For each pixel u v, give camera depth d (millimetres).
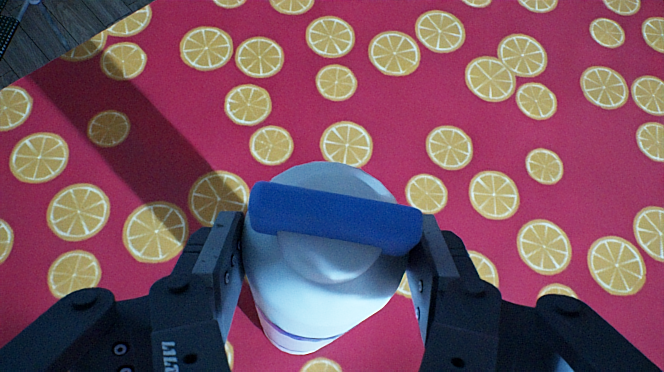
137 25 407
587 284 366
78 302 106
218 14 418
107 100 381
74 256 339
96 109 378
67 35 1436
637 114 423
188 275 118
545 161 399
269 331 236
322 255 128
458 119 405
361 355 334
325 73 408
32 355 93
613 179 399
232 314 139
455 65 423
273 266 138
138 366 111
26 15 1446
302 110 394
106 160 365
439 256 129
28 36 1423
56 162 361
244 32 415
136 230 349
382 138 392
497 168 393
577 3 460
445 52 427
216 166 371
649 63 443
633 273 373
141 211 354
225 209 360
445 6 444
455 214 376
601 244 378
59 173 358
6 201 348
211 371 83
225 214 150
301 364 328
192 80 394
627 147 410
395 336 340
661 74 440
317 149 384
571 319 105
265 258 140
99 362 108
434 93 411
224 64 402
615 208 390
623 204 392
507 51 433
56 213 348
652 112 425
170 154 371
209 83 395
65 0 1476
